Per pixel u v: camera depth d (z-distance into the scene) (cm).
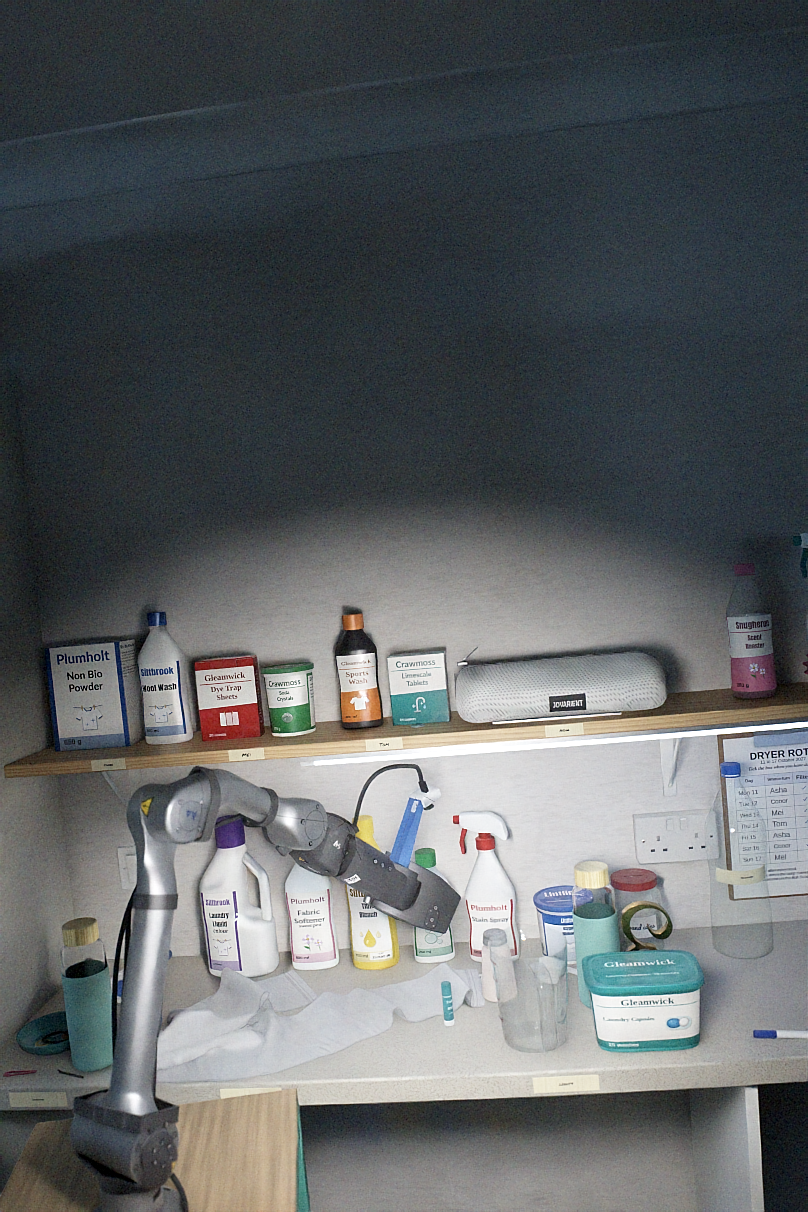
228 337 163.5
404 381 160.9
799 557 155.7
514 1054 123.4
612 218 156.2
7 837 150.4
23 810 156.5
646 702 135.0
